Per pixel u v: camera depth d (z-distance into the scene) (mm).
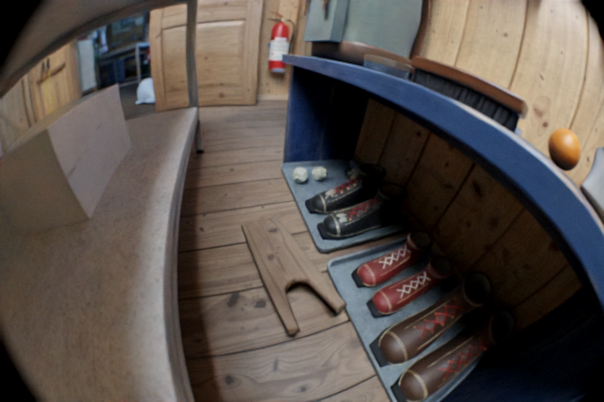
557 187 64
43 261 127
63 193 167
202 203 617
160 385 107
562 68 107
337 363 330
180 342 179
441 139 489
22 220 110
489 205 379
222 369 286
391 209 580
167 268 221
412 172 627
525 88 220
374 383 296
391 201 554
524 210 291
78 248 179
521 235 296
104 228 222
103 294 152
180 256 459
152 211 271
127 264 195
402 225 661
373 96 681
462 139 136
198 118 720
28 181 103
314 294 448
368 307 425
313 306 425
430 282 413
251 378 285
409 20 318
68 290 128
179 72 1164
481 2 202
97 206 249
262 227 545
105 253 193
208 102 1400
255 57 1242
